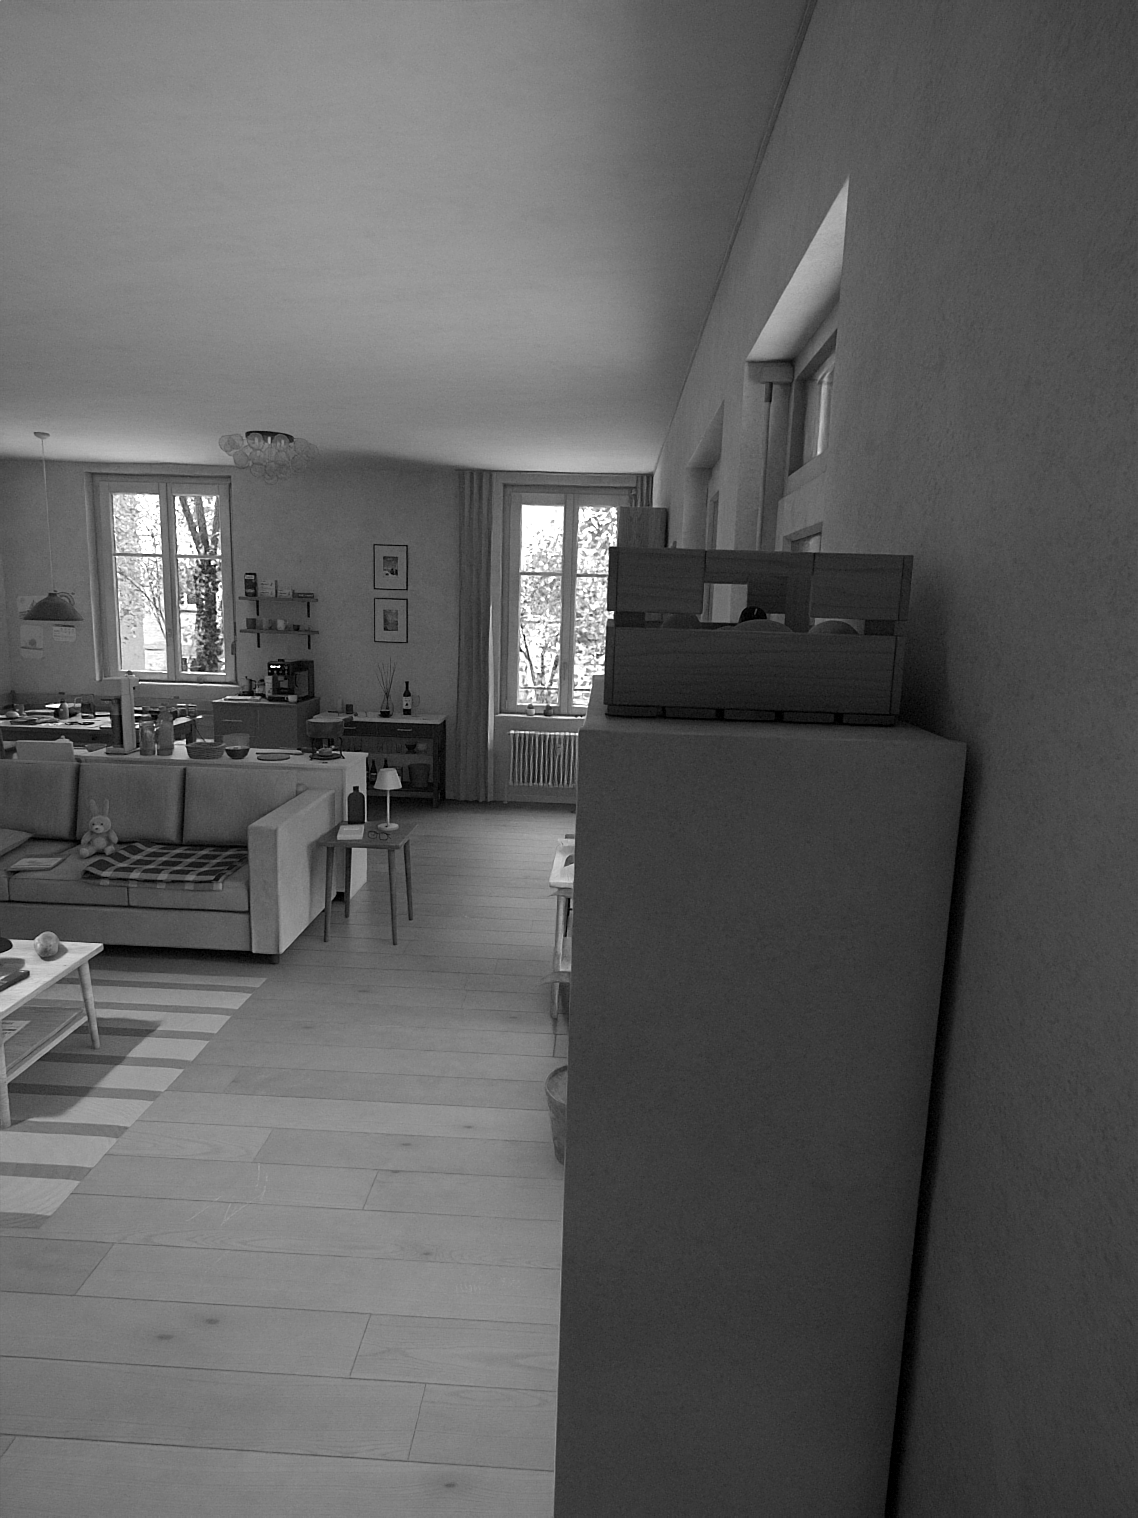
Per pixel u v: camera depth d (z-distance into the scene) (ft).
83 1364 6.823
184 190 7.818
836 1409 2.785
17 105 6.514
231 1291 7.578
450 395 15.441
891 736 2.518
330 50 5.736
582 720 25.729
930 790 2.444
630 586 2.675
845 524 3.972
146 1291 7.549
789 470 7.340
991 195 2.520
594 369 13.413
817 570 2.644
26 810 15.747
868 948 2.527
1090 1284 1.824
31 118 6.690
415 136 6.777
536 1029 12.368
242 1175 9.086
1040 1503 1.988
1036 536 2.177
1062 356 2.082
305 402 16.378
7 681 26.184
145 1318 7.270
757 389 7.414
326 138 6.848
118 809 15.698
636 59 5.730
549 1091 9.456
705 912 2.530
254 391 15.606
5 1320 7.207
